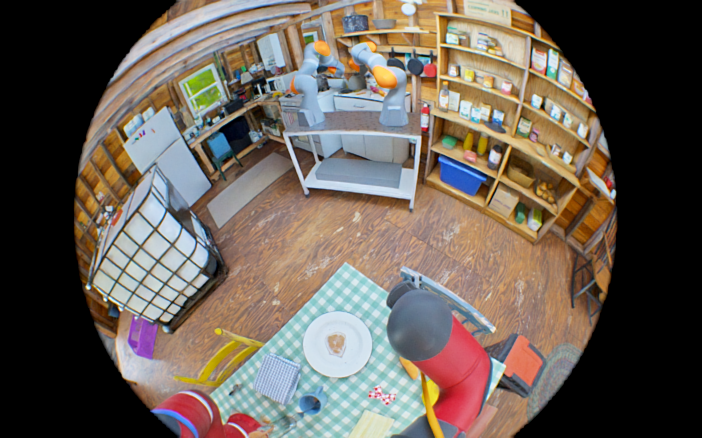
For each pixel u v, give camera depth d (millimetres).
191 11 455
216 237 2107
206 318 1447
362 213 1986
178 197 1525
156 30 351
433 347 177
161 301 1150
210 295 1610
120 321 1303
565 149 835
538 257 1269
